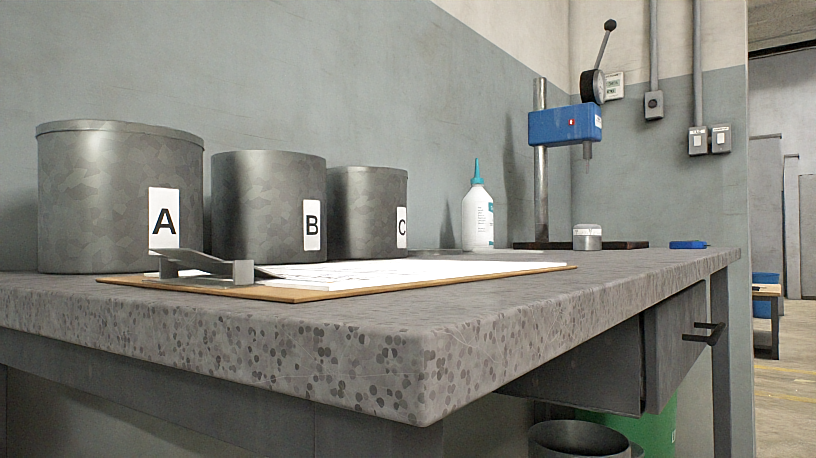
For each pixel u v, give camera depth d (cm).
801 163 1006.0
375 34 109.9
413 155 120.6
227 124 79.9
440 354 16.4
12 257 57.4
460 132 138.7
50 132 48.1
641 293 40.3
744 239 177.4
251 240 62.7
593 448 129.1
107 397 32.0
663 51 192.4
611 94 200.9
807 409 274.0
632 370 61.8
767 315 576.2
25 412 58.2
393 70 114.8
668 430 165.6
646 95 191.5
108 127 47.5
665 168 191.7
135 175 48.5
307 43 93.8
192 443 74.4
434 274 34.3
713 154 182.9
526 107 175.7
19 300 34.6
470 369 18.0
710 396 183.1
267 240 62.8
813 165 995.5
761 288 412.2
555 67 199.3
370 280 29.7
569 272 43.2
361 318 18.7
